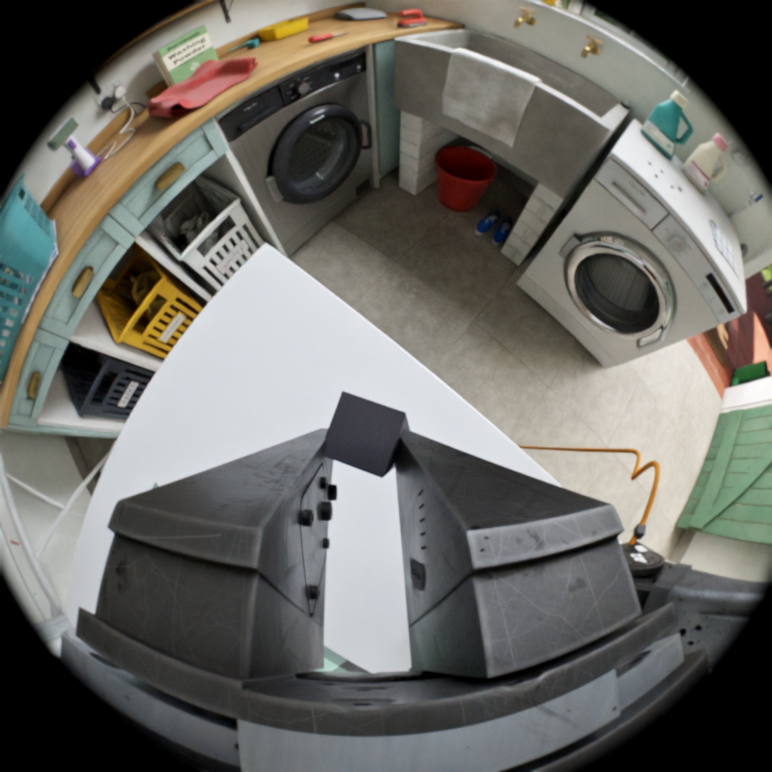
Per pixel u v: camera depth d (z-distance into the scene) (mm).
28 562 249
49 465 829
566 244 835
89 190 403
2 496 275
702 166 366
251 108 548
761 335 1274
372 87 762
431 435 283
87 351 945
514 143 714
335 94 709
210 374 294
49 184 344
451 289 1284
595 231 724
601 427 1179
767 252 332
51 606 231
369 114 914
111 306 849
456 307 1271
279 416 287
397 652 243
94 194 395
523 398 1205
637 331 841
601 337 1080
